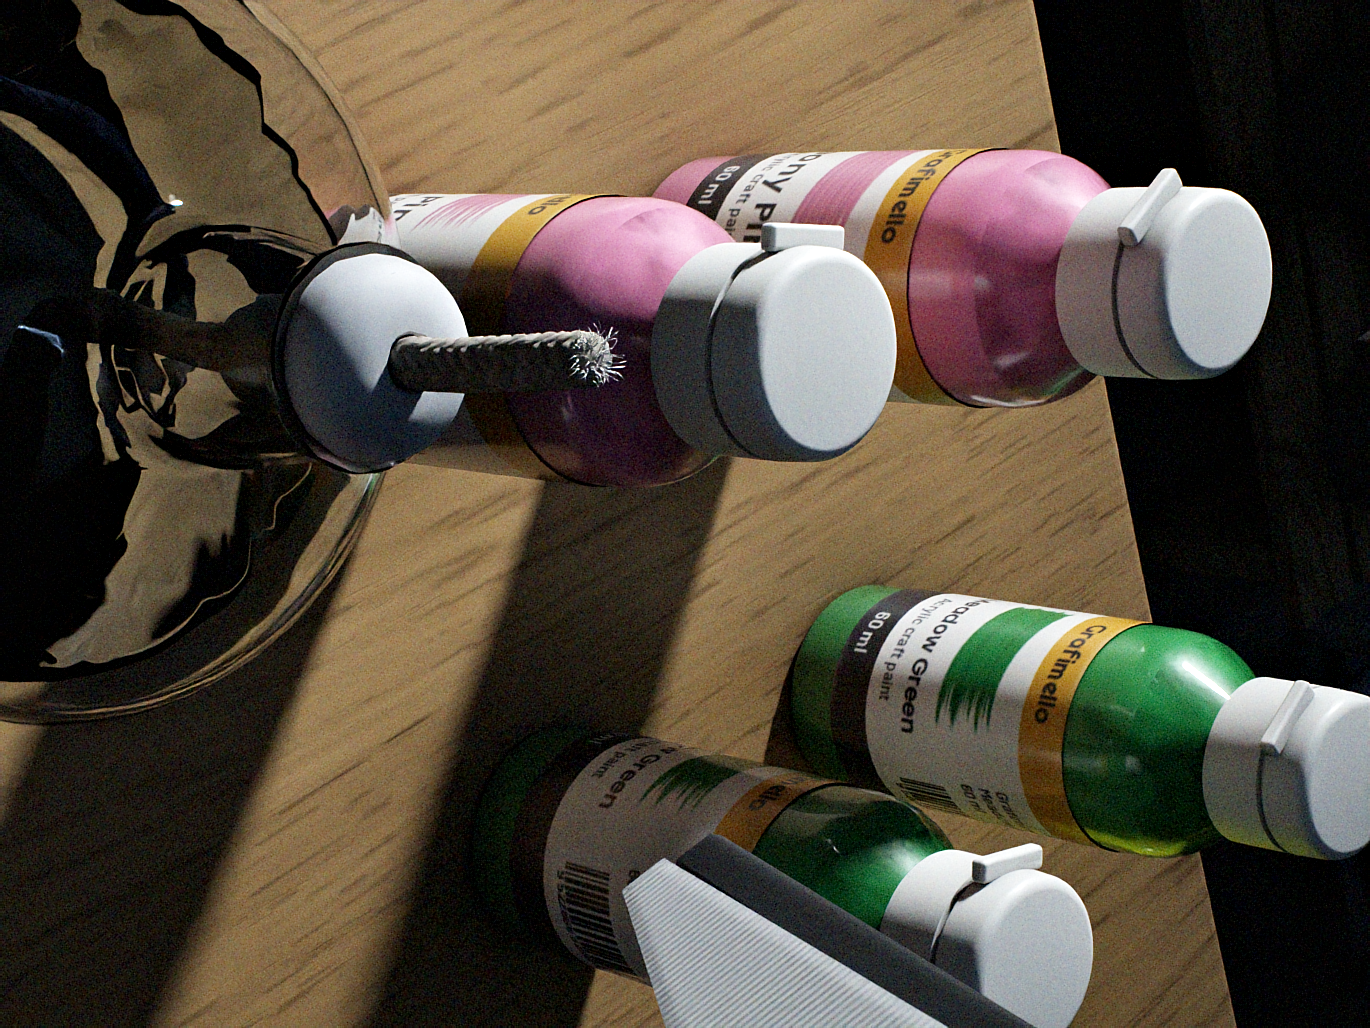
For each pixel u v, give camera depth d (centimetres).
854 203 37.2
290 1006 38.4
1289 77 161.2
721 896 8.2
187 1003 37.2
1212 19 155.6
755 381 29.4
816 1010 7.2
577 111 39.6
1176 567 177.0
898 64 43.9
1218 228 34.3
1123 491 49.5
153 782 36.3
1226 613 189.0
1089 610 49.3
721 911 8.1
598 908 37.9
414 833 39.4
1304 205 164.0
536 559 40.3
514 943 41.1
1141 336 34.3
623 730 42.0
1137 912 51.6
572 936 38.8
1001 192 35.6
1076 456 48.4
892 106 44.0
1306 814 37.6
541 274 31.3
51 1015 35.8
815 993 7.2
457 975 40.4
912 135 44.4
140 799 36.2
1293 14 160.5
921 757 42.1
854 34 43.1
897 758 42.6
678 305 30.2
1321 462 169.3
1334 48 163.6
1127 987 51.7
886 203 36.8
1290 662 195.0
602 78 39.8
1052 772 40.1
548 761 39.5
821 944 7.7
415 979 39.8
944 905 34.0
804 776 37.0
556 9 39.0
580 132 39.7
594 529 41.0
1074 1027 50.8
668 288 30.5
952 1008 7.0
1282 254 163.4
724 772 37.5
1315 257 165.6
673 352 30.2
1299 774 37.5
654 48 40.4
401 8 37.2
